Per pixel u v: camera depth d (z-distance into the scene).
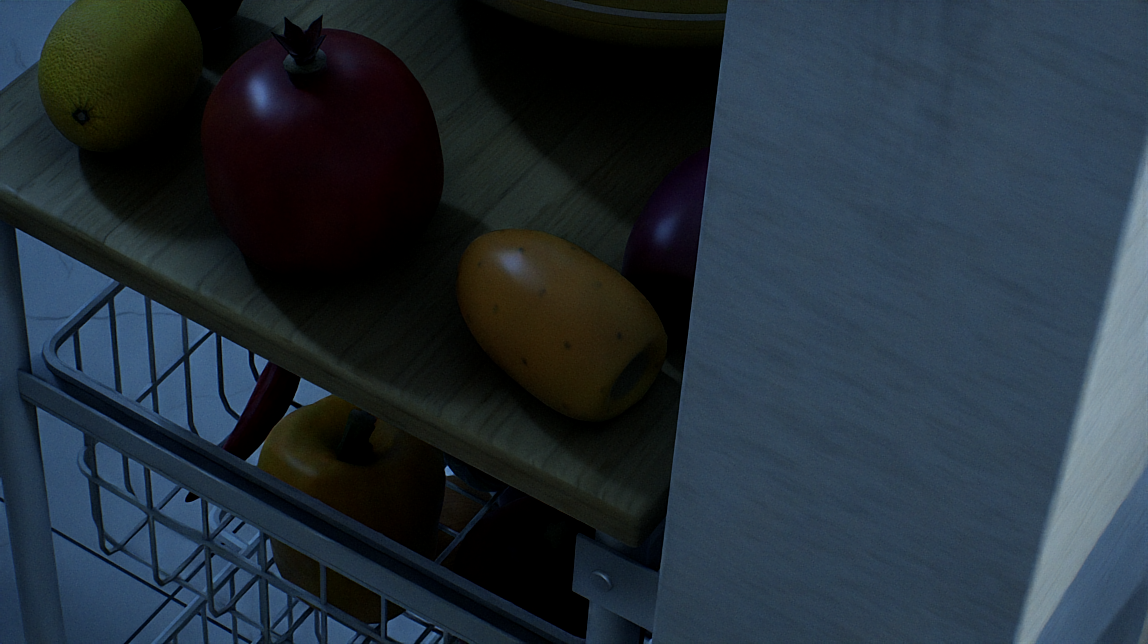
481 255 0.929
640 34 0.999
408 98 0.944
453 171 1.021
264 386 1.243
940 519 0.785
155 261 0.970
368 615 1.154
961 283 0.727
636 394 0.933
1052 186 0.691
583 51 1.080
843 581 0.823
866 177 0.722
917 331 0.746
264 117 0.927
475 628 1.009
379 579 1.023
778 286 0.763
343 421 1.147
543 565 1.101
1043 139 0.684
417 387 0.939
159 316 2.121
